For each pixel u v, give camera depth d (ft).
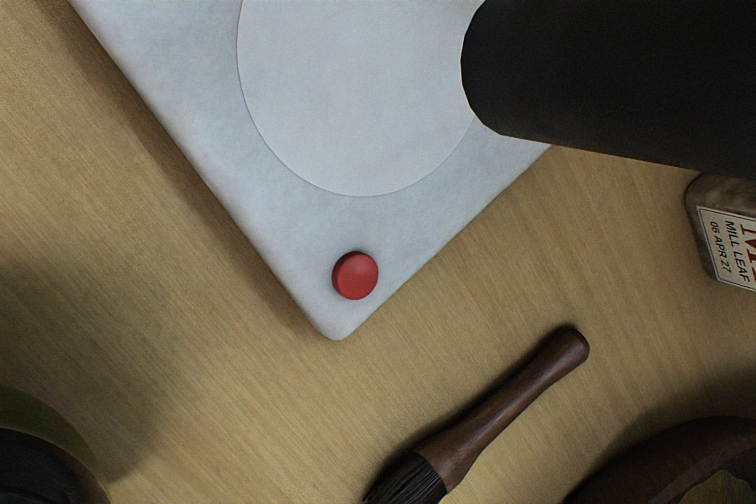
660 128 0.554
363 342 1.162
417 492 1.169
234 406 1.082
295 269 0.994
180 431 1.051
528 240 1.275
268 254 0.982
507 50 0.667
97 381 0.981
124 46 0.839
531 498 1.411
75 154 0.910
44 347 0.941
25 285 0.915
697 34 0.515
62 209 0.917
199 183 0.989
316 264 1.005
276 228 0.967
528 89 0.652
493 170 1.109
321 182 0.981
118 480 1.023
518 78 0.659
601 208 1.338
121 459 1.019
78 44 0.886
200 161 0.913
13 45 0.855
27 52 0.863
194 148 0.904
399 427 1.230
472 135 1.078
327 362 1.139
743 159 0.515
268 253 0.981
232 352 1.062
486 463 1.338
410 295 1.185
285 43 0.919
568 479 1.448
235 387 1.076
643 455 1.458
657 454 1.445
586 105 0.604
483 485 1.346
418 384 1.229
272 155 0.943
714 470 1.562
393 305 1.174
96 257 0.948
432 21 1.008
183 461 1.062
